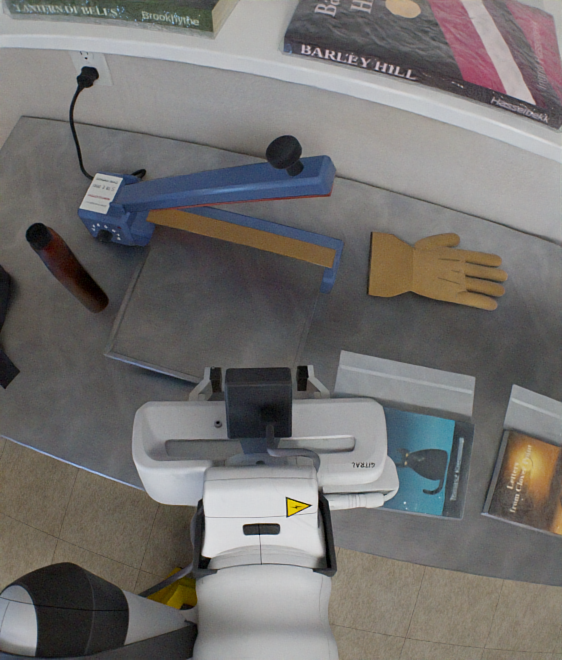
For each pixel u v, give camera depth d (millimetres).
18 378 723
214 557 267
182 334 687
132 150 853
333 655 233
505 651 1340
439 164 752
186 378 659
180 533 1452
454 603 1397
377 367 744
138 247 794
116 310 761
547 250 816
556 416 725
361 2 340
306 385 415
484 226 825
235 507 248
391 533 671
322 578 265
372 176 839
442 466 675
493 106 330
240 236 735
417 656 1343
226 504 247
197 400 386
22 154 851
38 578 226
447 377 742
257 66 347
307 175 525
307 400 379
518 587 1409
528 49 334
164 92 759
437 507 657
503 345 760
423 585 1416
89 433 702
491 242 816
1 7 368
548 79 324
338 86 346
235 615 237
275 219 815
